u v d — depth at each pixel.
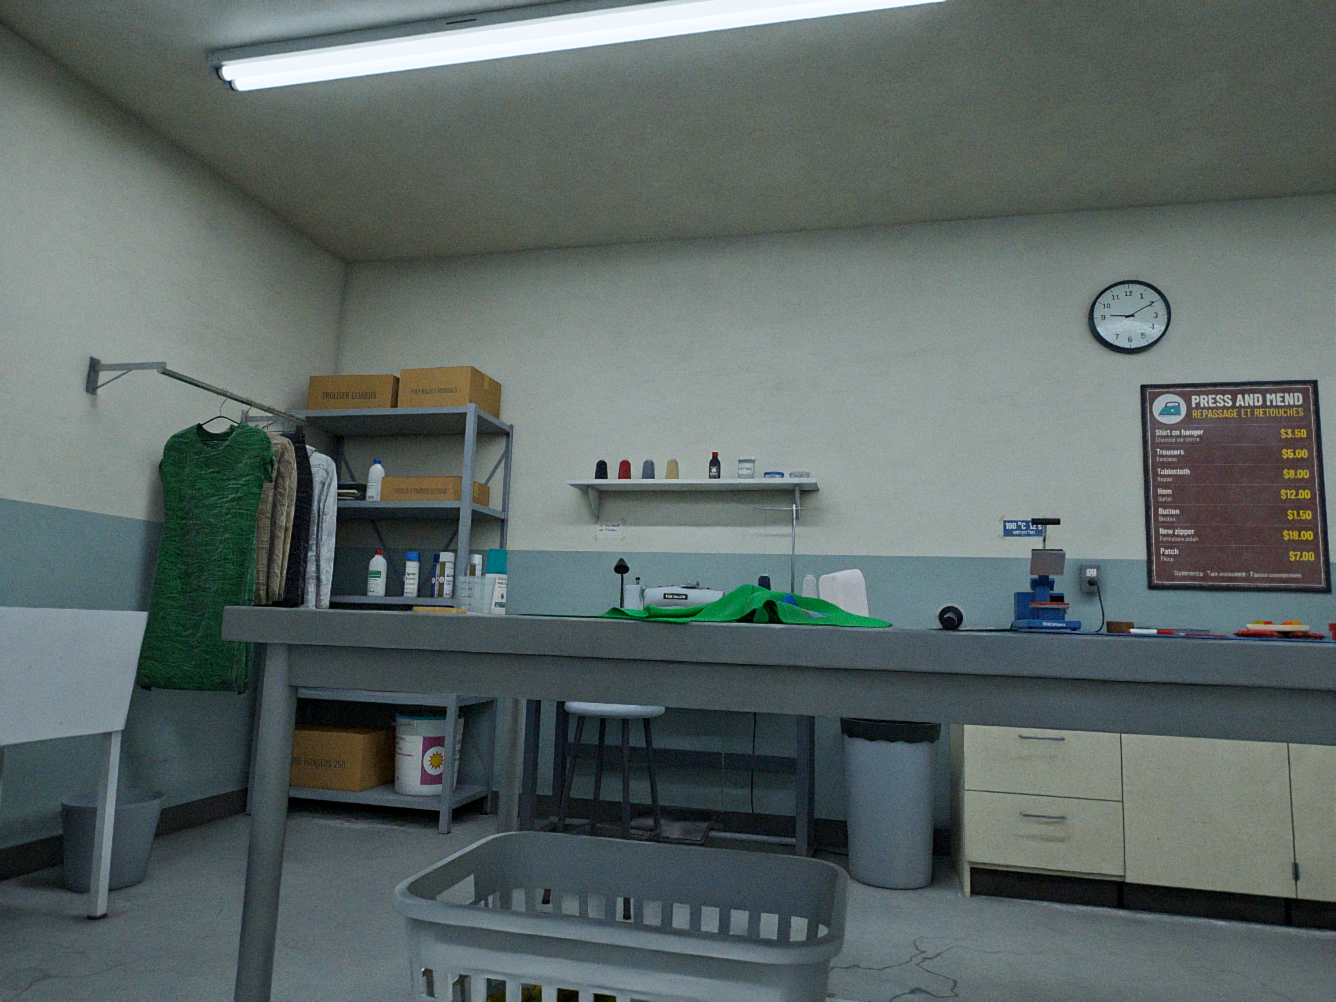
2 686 2.141
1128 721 0.807
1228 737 0.786
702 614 1.058
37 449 2.859
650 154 3.363
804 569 3.758
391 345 4.390
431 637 0.938
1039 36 2.627
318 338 4.300
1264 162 3.269
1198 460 3.452
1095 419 3.567
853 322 3.856
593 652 0.894
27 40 2.812
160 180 3.348
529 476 4.116
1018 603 3.323
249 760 3.834
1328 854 2.693
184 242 3.465
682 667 0.910
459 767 3.998
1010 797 2.922
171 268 3.401
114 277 3.147
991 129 3.118
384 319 4.420
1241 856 2.745
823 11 2.431
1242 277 3.512
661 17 2.479
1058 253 3.692
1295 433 3.385
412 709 4.091
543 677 0.944
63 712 2.308
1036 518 3.227
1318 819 2.711
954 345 3.740
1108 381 3.576
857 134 3.179
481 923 1.078
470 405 3.767
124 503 3.191
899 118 3.071
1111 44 2.651
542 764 3.909
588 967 1.058
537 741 3.429
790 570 3.771
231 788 3.727
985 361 3.701
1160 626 3.407
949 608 1.407
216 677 3.110
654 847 1.437
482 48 2.664
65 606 2.960
